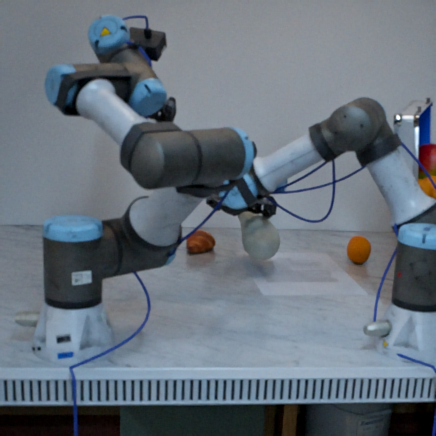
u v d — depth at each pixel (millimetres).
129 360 1349
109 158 2039
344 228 2208
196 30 1967
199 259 1884
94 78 1226
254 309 1610
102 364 1326
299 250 2009
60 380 1278
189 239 1923
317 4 1993
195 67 1998
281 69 2035
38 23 1896
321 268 1886
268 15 1983
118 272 1353
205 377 1318
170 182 1157
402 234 1396
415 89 2109
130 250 1343
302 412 3126
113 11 1917
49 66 1936
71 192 2051
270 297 1681
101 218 2087
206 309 1591
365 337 1518
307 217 2180
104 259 1312
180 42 1971
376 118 1415
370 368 1397
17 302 1554
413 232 1382
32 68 1930
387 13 2029
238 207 1451
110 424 2936
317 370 1375
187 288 1695
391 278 1857
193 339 1450
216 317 1556
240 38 1992
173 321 1521
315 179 2148
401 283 1413
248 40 1997
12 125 1968
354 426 2685
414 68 2090
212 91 2025
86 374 1295
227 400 1339
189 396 1326
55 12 1894
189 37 1970
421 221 1486
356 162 2151
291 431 2517
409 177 1491
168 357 1371
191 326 1505
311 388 1357
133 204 1346
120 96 1289
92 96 1215
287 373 1355
